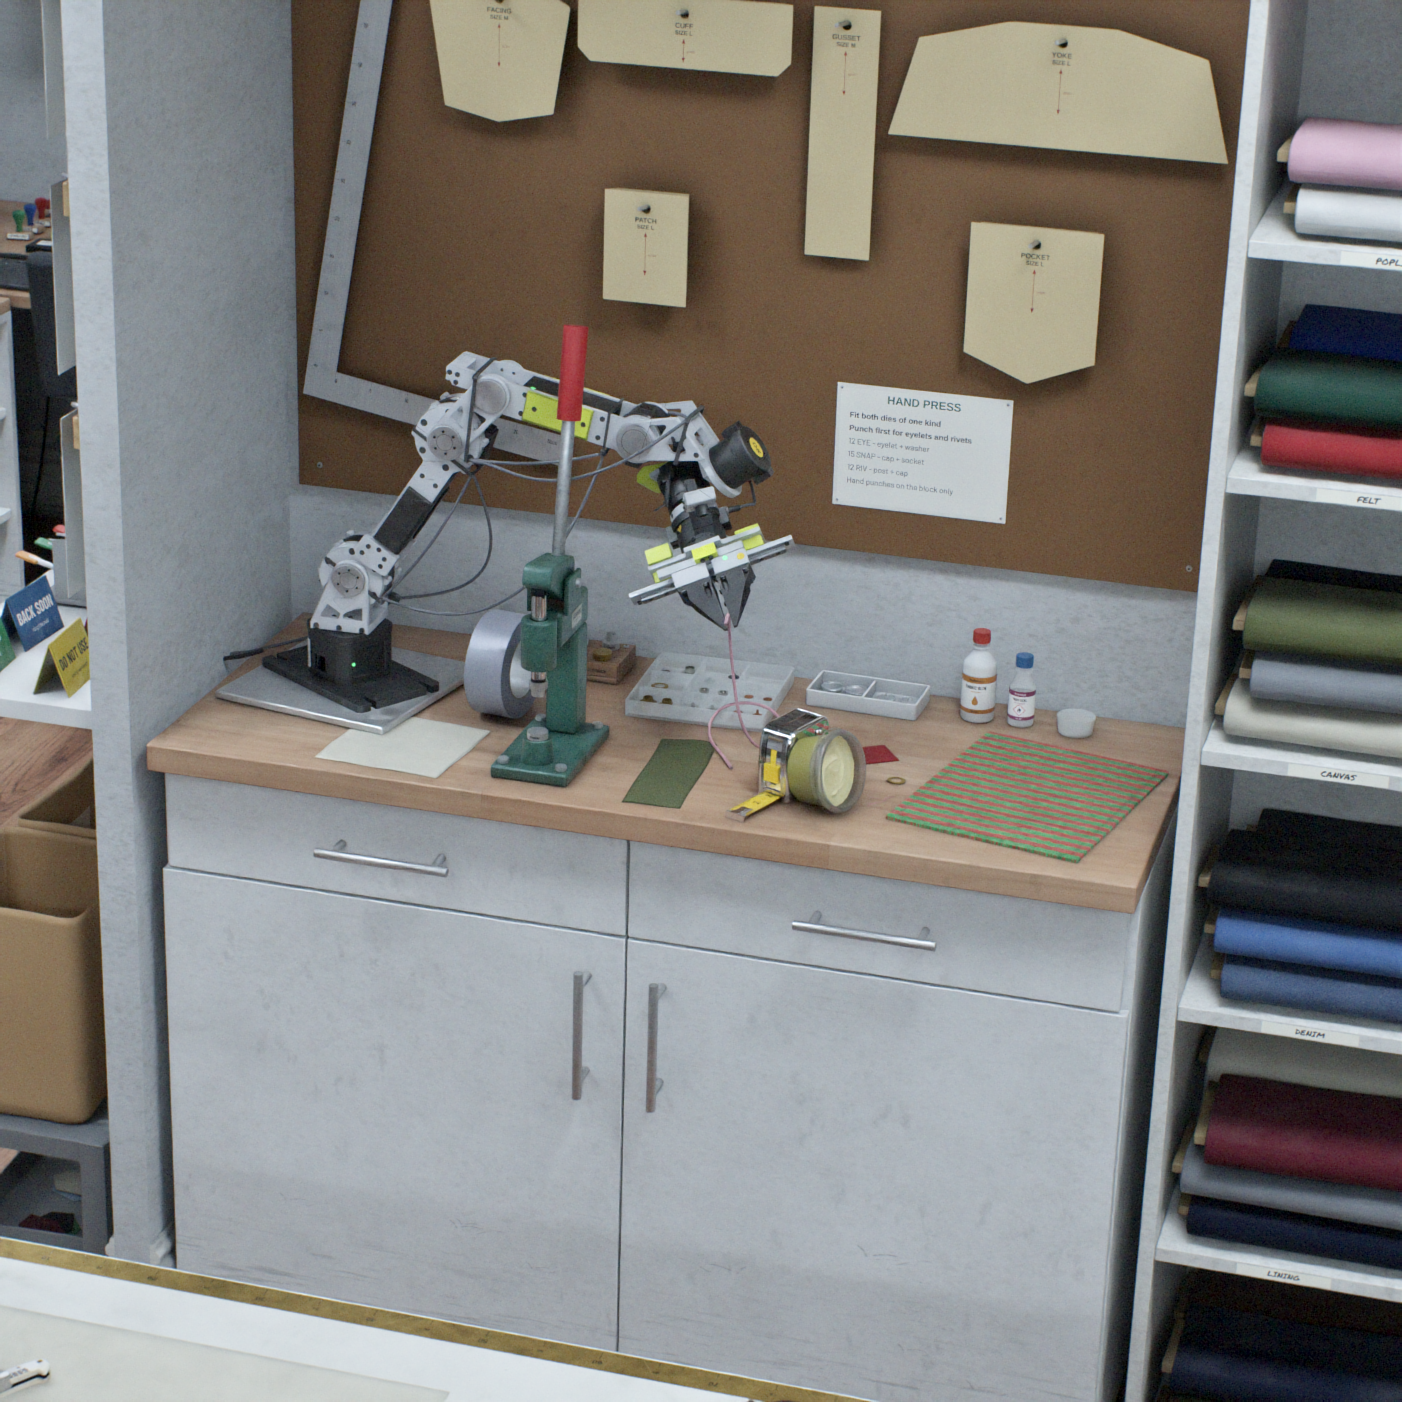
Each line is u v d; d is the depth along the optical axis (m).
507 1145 4.063
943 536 4.107
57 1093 4.280
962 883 3.727
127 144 3.756
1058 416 4.010
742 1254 4.021
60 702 4.035
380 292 4.208
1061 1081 3.814
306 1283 4.225
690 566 3.883
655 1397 2.682
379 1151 4.120
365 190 4.164
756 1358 4.069
